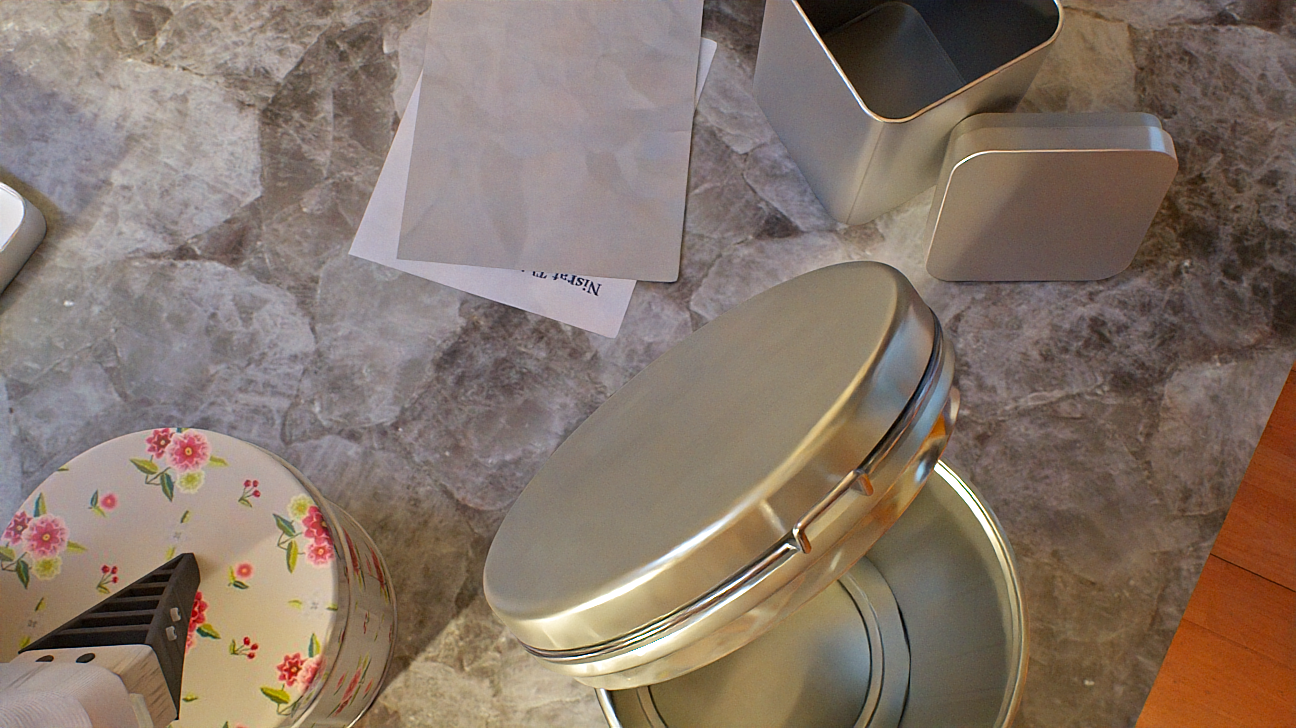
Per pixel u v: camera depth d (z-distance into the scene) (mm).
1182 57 571
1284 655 1332
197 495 425
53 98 565
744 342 313
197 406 535
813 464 248
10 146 560
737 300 546
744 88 567
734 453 265
